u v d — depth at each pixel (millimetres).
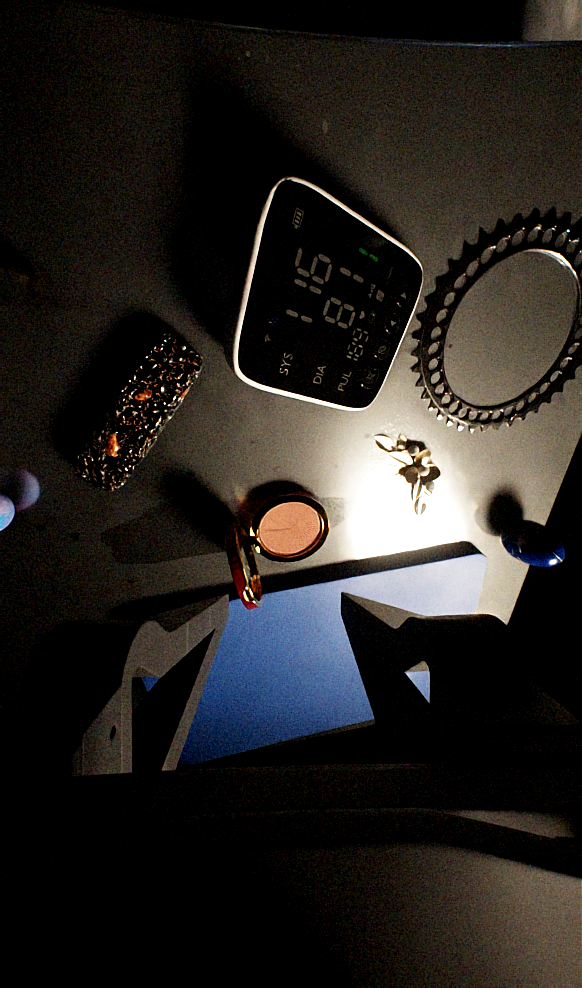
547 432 327
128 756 70
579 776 51
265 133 197
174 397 231
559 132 223
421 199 224
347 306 216
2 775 50
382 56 193
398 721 96
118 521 290
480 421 306
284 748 1824
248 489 298
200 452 275
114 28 173
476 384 291
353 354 235
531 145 223
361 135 205
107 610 332
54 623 327
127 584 322
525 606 1954
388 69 195
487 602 432
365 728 2064
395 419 292
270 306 195
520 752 53
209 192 204
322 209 183
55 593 312
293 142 201
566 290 268
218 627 129
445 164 218
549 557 323
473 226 236
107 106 183
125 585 322
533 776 50
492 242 240
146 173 196
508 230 239
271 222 175
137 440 240
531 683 68
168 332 223
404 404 287
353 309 219
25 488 264
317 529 319
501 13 302
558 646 2135
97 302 218
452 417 298
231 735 441
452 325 264
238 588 249
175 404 235
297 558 327
